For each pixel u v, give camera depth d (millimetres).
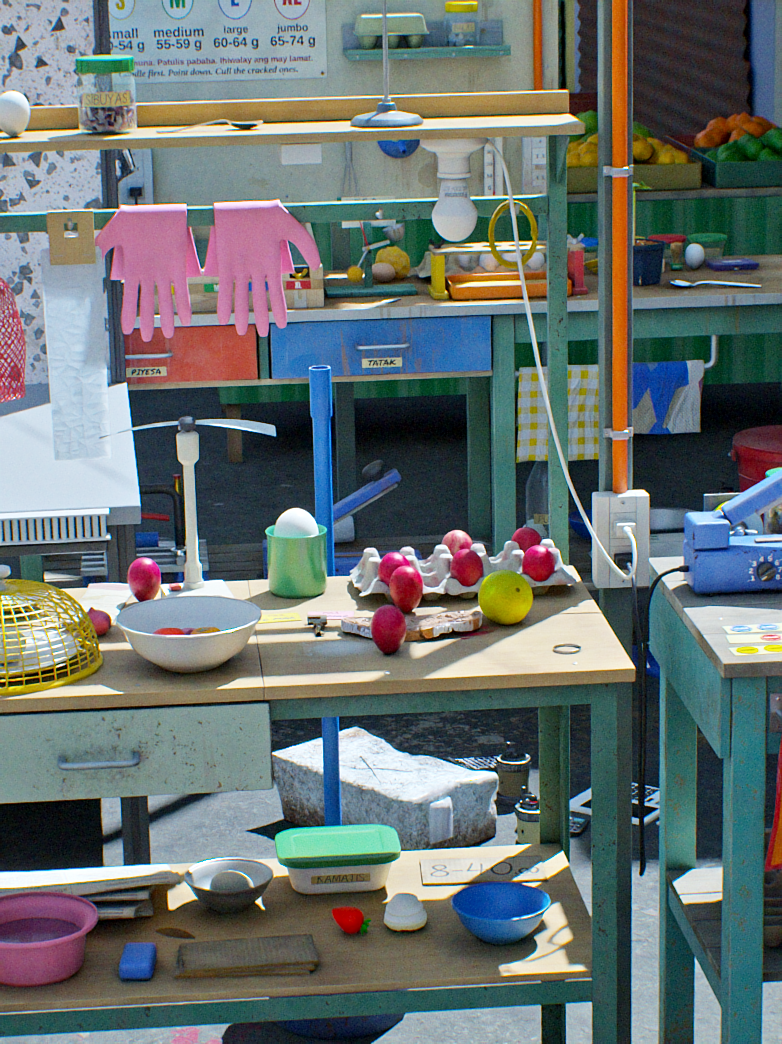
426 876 3604
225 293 3502
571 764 5049
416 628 3315
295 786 4746
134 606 3276
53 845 4694
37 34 4989
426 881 3586
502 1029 3923
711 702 3280
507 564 3560
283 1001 3269
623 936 3710
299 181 5643
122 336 5119
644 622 3519
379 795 4578
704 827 4710
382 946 3387
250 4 5540
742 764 3254
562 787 3681
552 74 5637
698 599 3470
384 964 3332
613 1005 3313
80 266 3461
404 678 3167
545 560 3479
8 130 3357
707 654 3291
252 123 3385
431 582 3508
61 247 3452
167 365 5256
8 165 5042
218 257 3492
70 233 5088
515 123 3396
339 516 5438
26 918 3394
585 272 5638
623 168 3421
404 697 3187
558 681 3184
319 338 5271
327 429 3768
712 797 4858
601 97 3426
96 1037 3926
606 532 3525
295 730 5280
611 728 3221
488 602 3350
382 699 3185
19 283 5100
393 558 3463
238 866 3569
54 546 4185
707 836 4667
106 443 3514
